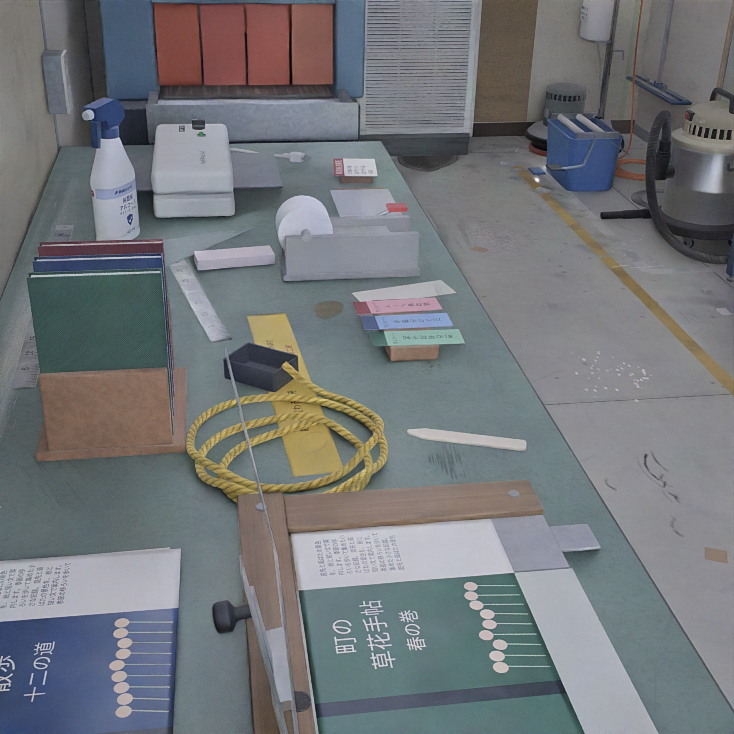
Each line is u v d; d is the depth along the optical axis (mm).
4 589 973
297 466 1195
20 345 1457
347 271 1694
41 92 2166
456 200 4633
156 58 2665
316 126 2483
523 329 3433
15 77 1875
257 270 1727
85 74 3008
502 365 1436
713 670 2043
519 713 841
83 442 1190
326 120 2481
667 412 2956
